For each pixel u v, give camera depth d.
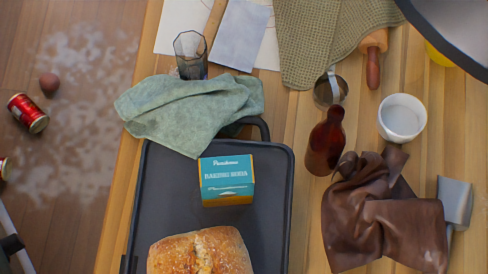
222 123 1.351
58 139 2.392
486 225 1.382
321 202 1.380
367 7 1.477
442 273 1.316
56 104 2.435
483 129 1.449
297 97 1.468
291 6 1.526
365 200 1.320
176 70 1.485
